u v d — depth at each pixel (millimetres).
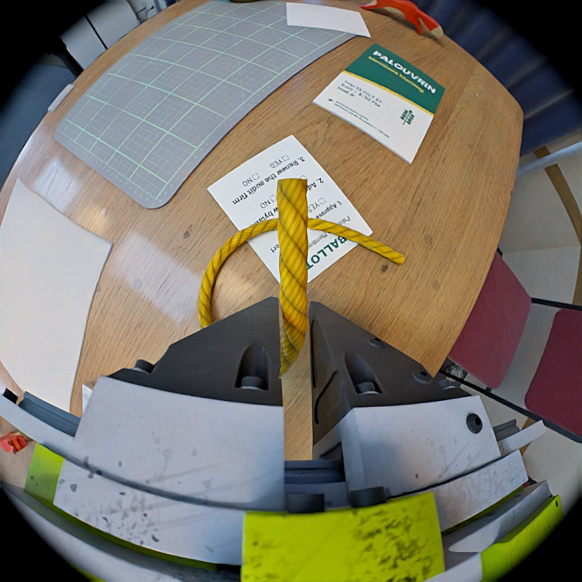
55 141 178
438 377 1064
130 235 204
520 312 572
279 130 215
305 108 217
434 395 52
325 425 61
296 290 87
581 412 273
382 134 224
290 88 213
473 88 243
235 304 218
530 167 518
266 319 82
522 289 576
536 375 485
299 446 231
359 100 220
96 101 181
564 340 428
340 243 225
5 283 177
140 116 193
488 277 549
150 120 195
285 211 75
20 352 184
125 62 180
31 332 188
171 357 53
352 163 225
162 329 211
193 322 215
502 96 253
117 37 737
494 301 551
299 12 202
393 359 68
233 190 213
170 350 55
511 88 345
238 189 213
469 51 324
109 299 204
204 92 200
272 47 204
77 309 197
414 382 57
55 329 194
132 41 178
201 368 52
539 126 362
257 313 86
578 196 500
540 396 436
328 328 83
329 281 227
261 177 215
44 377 192
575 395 317
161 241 208
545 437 480
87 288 198
